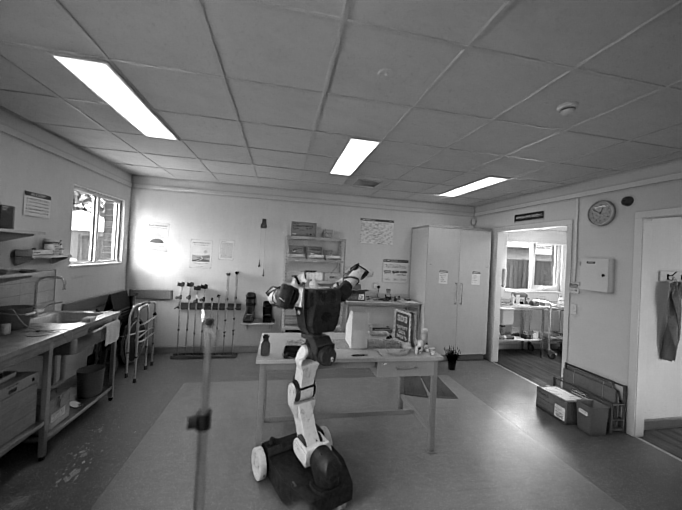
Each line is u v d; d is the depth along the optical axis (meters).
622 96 1.742
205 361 0.841
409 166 3.263
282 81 1.770
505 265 5.561
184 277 4.487
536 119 2.072
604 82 1.620
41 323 2.482
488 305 4.952
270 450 2.099
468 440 2.670
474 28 1.292
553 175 3.340
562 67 1.506
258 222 4.697
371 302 4.522
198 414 0.833
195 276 4.517
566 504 2.010
